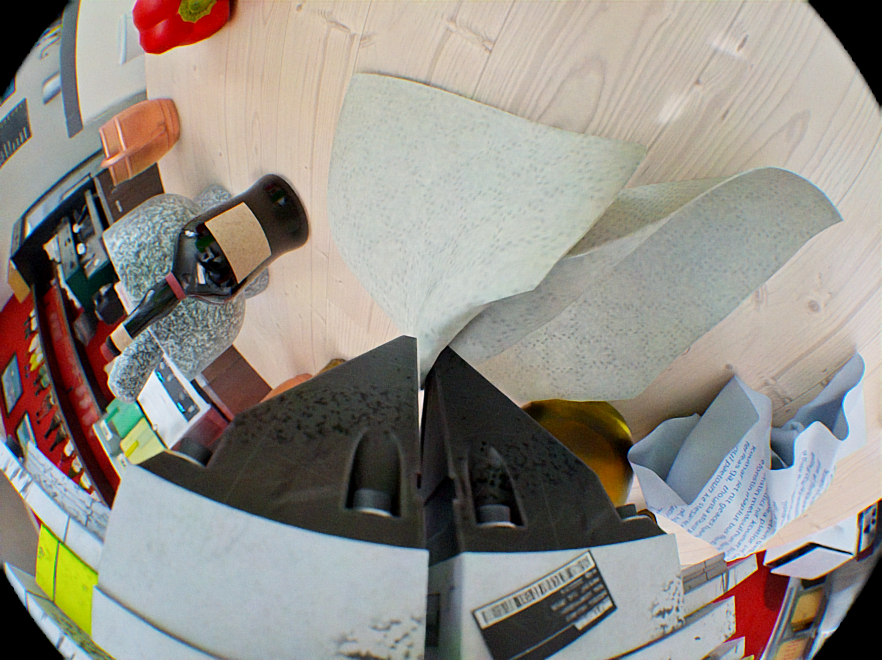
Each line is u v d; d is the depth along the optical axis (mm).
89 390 1098
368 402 63
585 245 90
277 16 107
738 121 53
